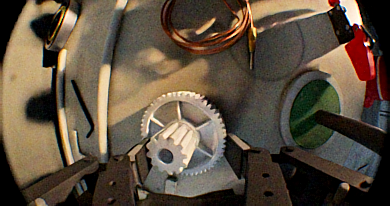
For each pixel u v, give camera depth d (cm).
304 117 9.2
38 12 8.8
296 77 9.7
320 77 8.5
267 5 9.2
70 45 15.4
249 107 11.1
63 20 11.4
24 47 8.9
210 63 11.2
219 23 10.5
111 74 13.8
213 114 9.7
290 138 9.9
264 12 9.4
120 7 11.1
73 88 16.2
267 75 10.3
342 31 6.3
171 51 11.8
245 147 7.1
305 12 8.2
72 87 16.2
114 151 15.5
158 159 7.8
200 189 13.4
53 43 12.3
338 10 5.5
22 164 9.1
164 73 12.3
